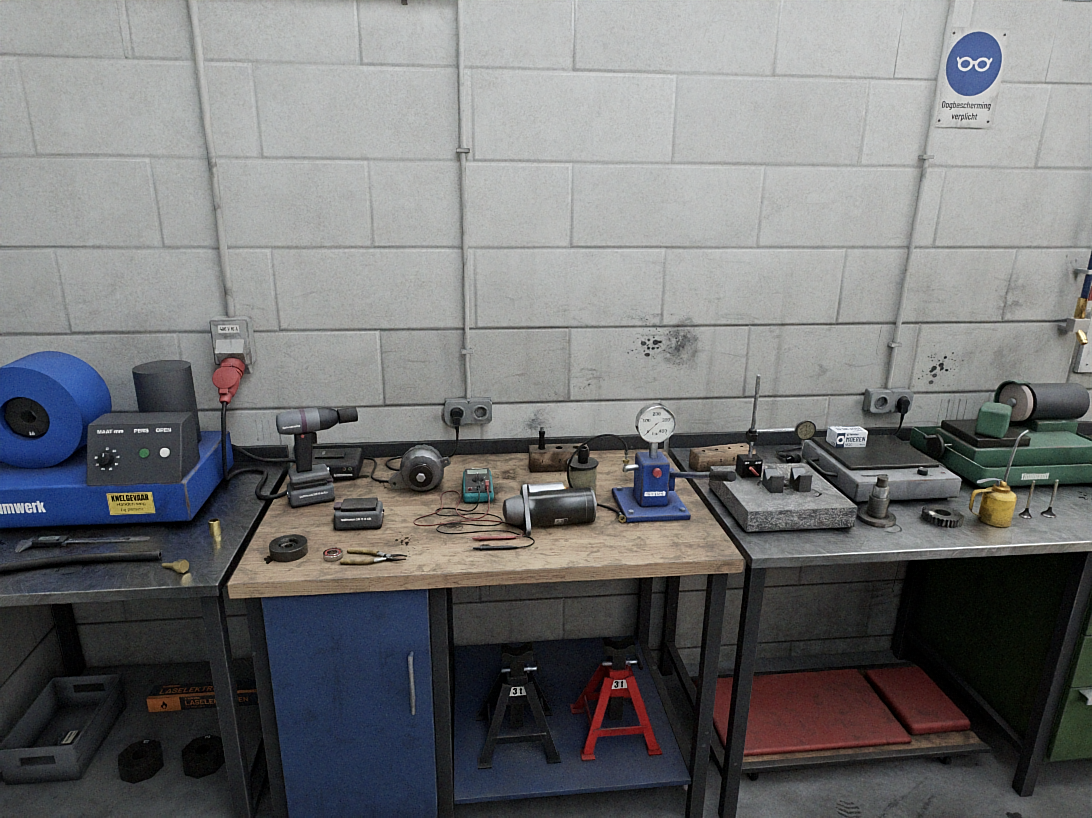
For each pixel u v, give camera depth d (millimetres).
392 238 2167
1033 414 2369
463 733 2197
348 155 2081
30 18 1892
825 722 2325
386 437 2360
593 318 2314
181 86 1980
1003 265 2415
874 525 1939
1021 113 2263
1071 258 2435
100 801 1948
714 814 2130
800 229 2299
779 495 1965
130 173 2033
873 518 1955
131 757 2042
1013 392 2406
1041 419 2400
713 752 2170
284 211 2109
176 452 1857
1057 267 2439
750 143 2198
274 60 1986
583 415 2413
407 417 2346
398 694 1809
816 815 2131
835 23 2119
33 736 2122
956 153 2279
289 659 1743
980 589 2409
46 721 2188
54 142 1987
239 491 2103
